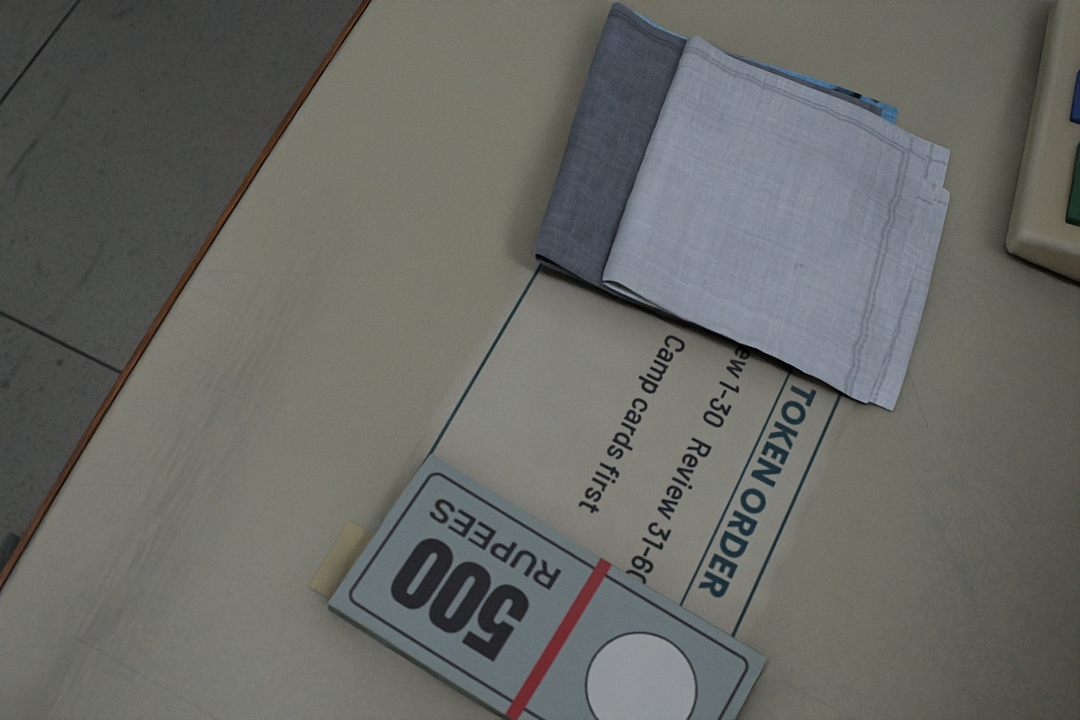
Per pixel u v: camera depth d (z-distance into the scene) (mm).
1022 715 490
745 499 510
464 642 465
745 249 539
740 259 537
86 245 1349
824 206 553
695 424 520
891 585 504
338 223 535
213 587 470
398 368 513
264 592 472
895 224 562
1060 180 565
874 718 482
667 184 543
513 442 507
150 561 471
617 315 534
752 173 555
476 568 476
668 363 529
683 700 467
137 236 1361
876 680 488
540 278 536
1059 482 531
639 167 552
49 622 457
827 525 511
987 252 571
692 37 581
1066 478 533
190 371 501
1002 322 558
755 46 599
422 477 487
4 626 454
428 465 489
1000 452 533
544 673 464
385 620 464
